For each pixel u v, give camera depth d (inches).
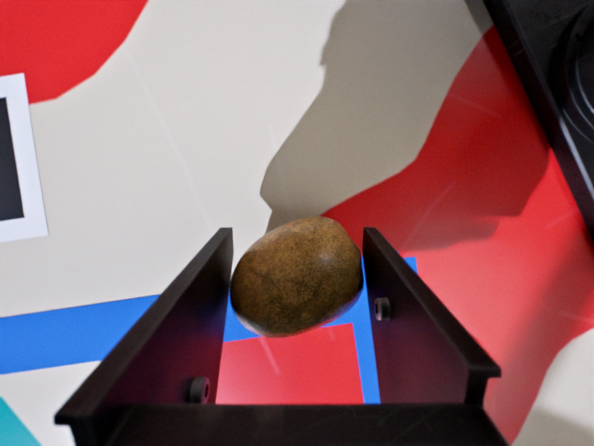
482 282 5.47
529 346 5.50
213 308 3.41
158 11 5.29
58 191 5.29
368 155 5.40
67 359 5.31
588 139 5.06
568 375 5.52
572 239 5.49
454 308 5.46
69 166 5.29
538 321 5.49
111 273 5.32
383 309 3.12
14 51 5.25
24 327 5.29
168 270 5.35
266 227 5.37
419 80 5.40
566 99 4.92
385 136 5.40
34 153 5.27
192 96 5.32
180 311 2.45
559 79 4.94
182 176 5.33
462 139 5.43
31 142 5.26
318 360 5.42
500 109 5.44
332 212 5.40
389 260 3.17
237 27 5.33
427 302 2.35
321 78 5.37
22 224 5.28
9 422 5.31
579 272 5.50
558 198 5.48
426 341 2.23
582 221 5.49
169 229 5.34
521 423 5.51
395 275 2.95
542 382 5.51
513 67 5.44
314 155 5.38
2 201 5.26
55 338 5.30
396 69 5.39
